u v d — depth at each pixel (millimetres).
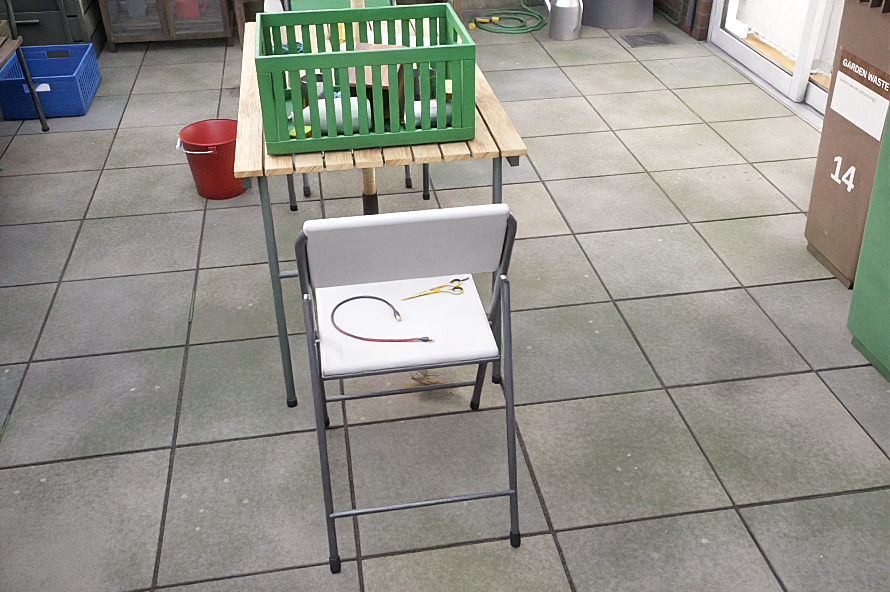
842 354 2586
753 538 2020
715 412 2376
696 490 2138
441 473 2194
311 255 1658
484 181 3582
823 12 4010
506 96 4387
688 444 2273
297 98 2004
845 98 2720
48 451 2280
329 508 1890
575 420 2354
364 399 2436
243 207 3412
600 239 3172
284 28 2753
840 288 2883
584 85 4504
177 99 4395
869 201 2675
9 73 4277
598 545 2000
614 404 2407
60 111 4179
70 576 1948
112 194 3516
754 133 3956
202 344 2670
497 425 2341
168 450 2277
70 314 2805
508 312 1831
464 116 2093
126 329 2732
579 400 2423
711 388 2461
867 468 2197
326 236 1613
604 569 1944
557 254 3087
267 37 2259
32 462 2248
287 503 2117
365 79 2122
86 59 4348
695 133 3968
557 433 2312
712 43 5027
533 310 2795
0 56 3643
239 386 2491
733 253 3079
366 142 2087
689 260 3042
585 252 3098
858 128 2677
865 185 2682
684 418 2359
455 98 2066
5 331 2731
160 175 3660
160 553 2002
